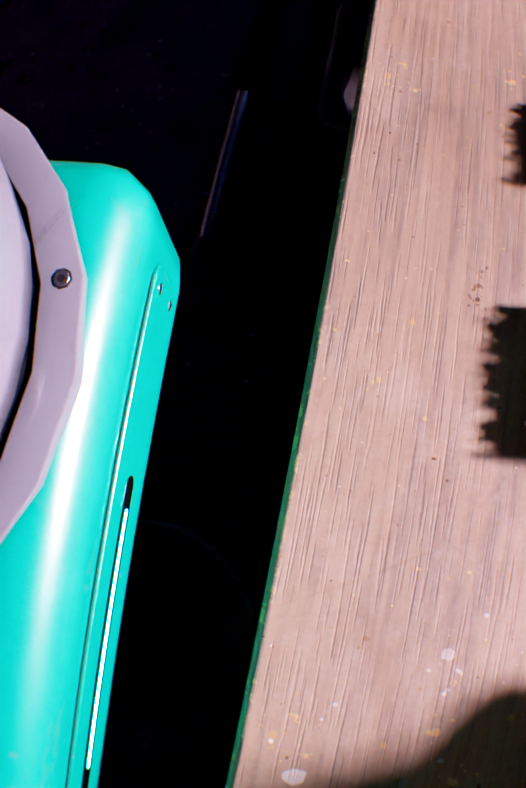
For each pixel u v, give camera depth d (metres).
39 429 0.156
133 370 0.186
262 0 1.203
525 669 0.180
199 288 1.061
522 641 0.182
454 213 0.215
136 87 1.194
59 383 0.158
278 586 0.190
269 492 1.006
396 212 0.216
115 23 1.239
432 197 0.217
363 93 0.228
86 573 0.166
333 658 0.184
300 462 0.198
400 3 0.238
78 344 0.161
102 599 0.177
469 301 0.208
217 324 1.073
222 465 1.019
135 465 0.198
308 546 0.192
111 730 0.455
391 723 0.179
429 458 0.197
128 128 1.172
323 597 0.189
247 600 0.881
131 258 0.177
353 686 0.182
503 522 0.191
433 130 0.223
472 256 0.211
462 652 0.183
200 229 1.079
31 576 0.151
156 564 0.850
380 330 0.207
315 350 0.207
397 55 0.232
